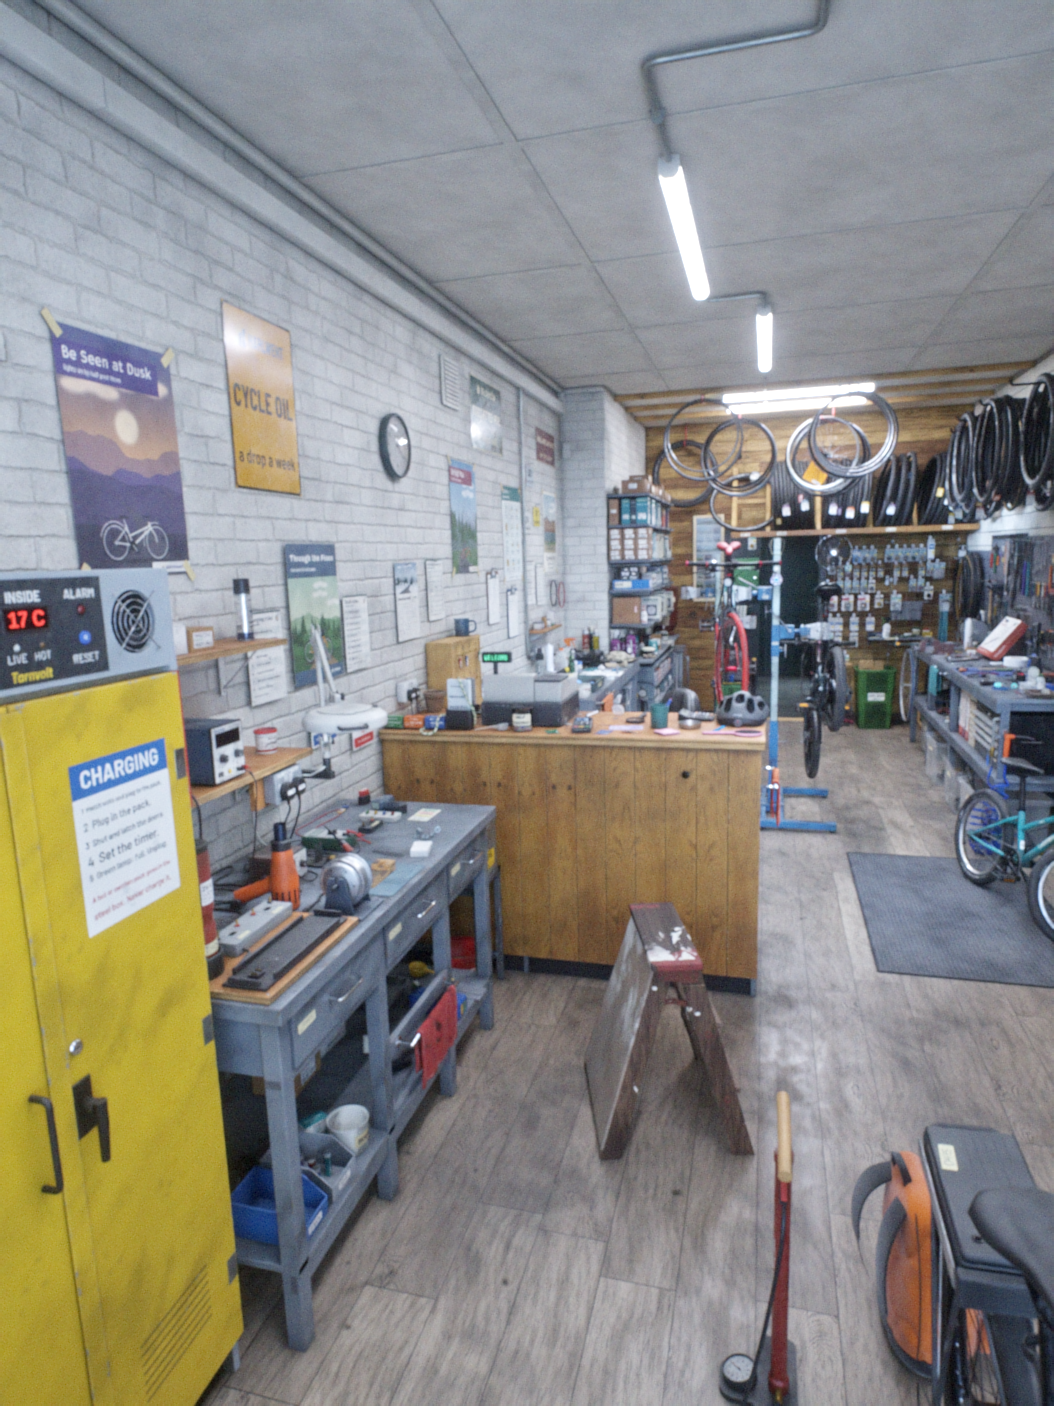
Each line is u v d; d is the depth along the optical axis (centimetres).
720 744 332.8
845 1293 210.4
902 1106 279.8
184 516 246.0
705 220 343.7
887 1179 196.4
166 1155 167.5
